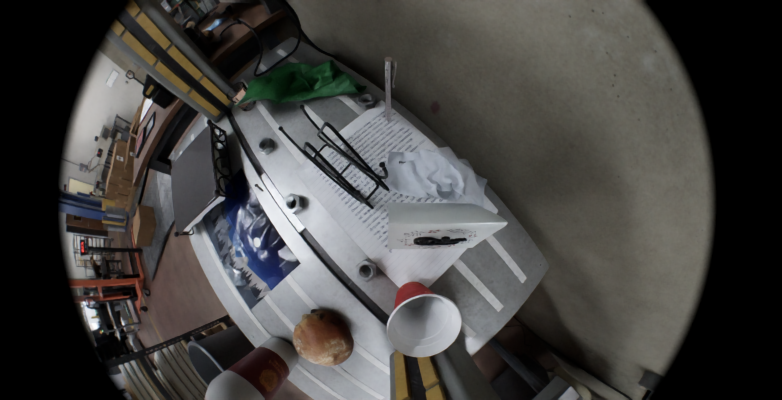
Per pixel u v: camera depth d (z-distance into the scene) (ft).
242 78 1.151
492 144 0.878
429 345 0.551
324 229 0.937
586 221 0.574
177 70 0.454
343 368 0.802
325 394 0.755
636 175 0.231
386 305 0.873
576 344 1.216
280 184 0.978
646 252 0.229
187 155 0.823
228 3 1.343
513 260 0.898
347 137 1.014
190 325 2.987
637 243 0.283
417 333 0.639
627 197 0.300
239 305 0.857
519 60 0.412
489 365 2.956
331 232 0.935
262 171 1.020
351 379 0.785
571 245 0.756
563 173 0.580
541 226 0.943
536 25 0.256
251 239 0.924
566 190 0.614
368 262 0.857
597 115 0.292
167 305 3.023
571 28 0.171
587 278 0.711
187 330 2.930
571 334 1.254
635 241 0.295
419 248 0.904
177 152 1.054
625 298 0.374
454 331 0.536
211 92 0.815
